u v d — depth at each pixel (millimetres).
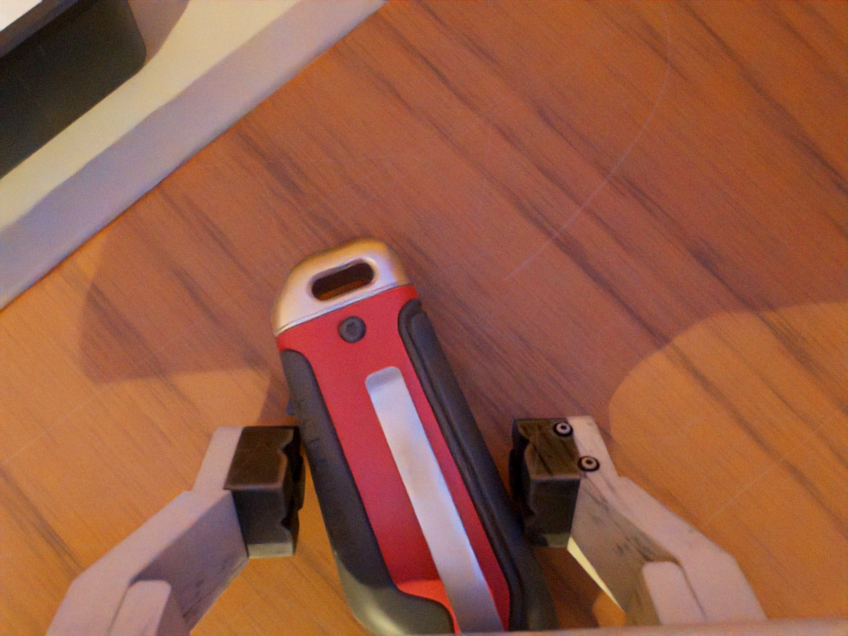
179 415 123
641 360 132
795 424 132
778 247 140
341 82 140
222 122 200
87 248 128
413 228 134
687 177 141
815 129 146
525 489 103
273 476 99
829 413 133
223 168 134
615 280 135
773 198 142
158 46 203
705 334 134
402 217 134
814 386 134
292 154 135
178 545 88
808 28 152
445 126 139
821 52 150
